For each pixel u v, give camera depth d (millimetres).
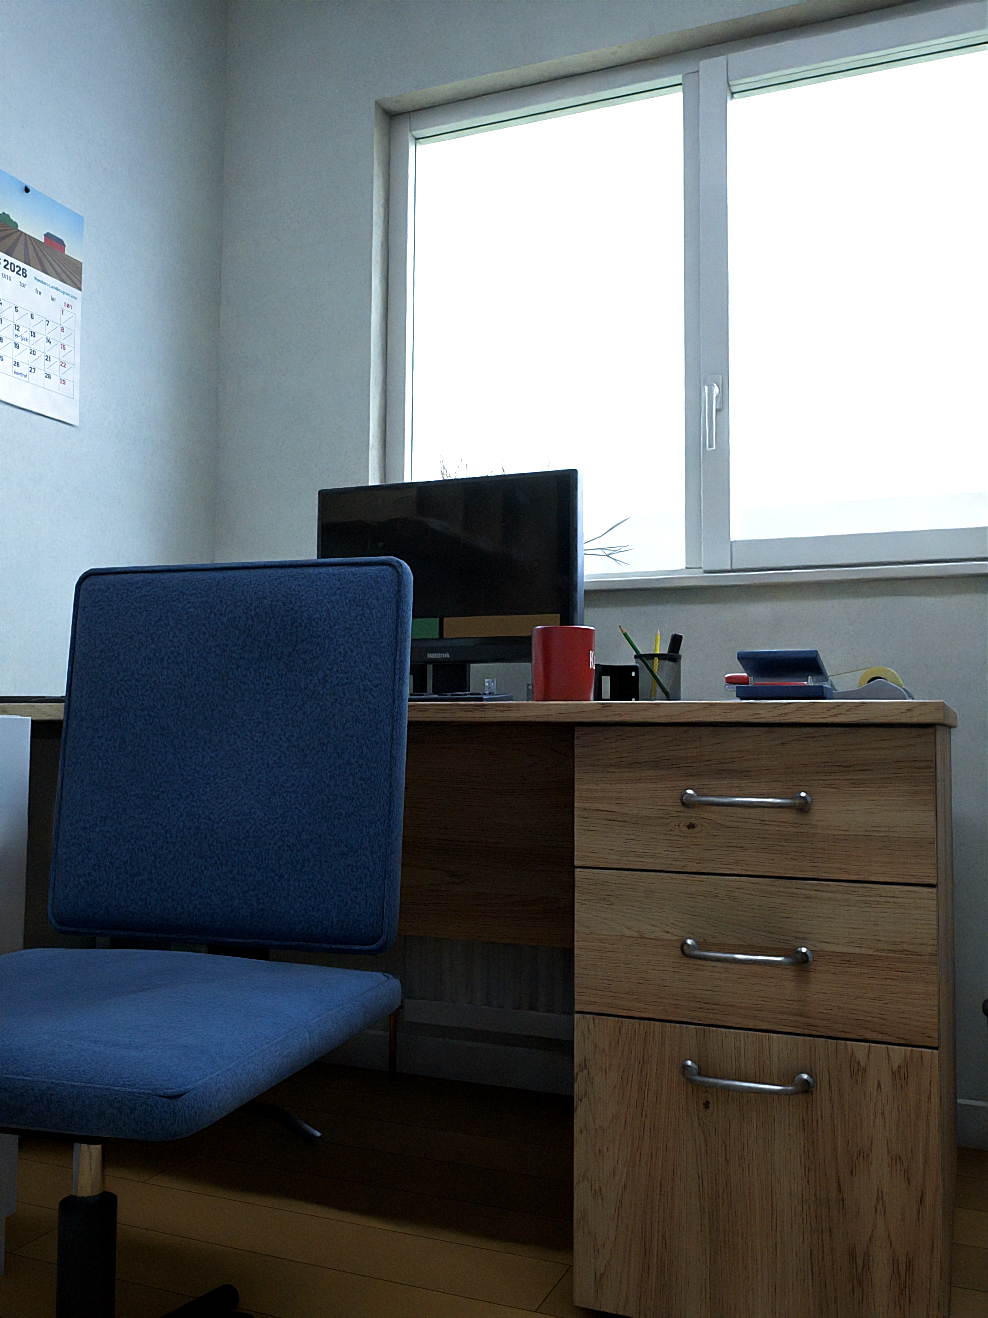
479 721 1429
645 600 2261
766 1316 1273
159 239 2499
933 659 2052
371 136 2569
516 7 2451
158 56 2505
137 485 2420
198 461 2611
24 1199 1728
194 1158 1902
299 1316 1390
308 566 1307
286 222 2641
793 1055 1280
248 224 2682
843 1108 1256
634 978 1354
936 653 2051
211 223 2671
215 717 1303
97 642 1357
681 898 1338
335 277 2581
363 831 1230
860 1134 1248
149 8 2480
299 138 2642
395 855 1228
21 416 2127
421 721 1460
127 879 1302
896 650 2077
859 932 1261
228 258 2697
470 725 2077
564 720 1386
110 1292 1051
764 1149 1285
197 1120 811
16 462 2114
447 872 2075
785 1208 1273
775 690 1597
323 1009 1043
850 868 1269
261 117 2687
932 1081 1224
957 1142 1982
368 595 1272
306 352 2598
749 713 1302
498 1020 2215
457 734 2085
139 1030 905
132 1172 1839
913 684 2063
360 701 1251
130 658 1338
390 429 2583
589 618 2303
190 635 1323
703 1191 1308
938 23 2163
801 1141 1271
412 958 2293
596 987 1370
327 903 1231
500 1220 1669
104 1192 1083
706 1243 1303
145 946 2266
